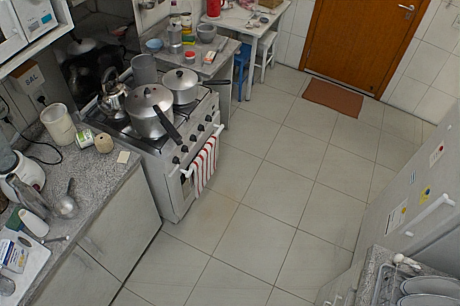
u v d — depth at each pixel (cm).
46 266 91.4
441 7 201.0
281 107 275.9
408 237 114.8
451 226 91.1
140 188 139.4
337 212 212.7
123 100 133.6
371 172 237.5
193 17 217.1
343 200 219.3
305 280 181.2
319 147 249.4
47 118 117.4
